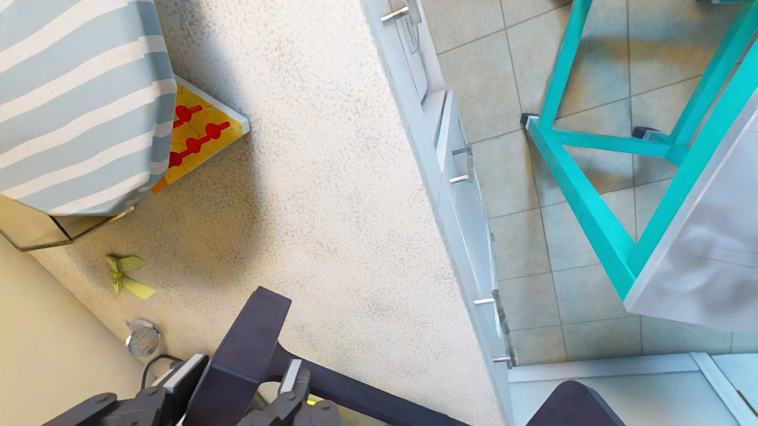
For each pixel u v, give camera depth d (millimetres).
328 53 283
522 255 1389
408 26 903
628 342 1518
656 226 386
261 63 296
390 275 391
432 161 434
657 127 1068
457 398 484
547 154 816
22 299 484
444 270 374
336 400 222
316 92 301
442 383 473
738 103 308
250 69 301
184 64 309
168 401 171
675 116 1045
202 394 176
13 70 216
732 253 352
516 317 1559
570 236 1309
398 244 367
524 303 1511
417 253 369
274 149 336
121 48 195
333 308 435
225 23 285
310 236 383
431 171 413
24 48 207
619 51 988
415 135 373
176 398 176
